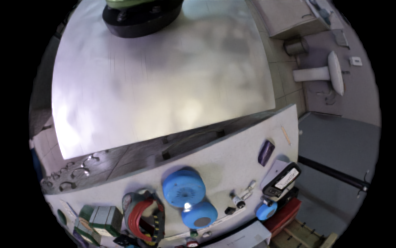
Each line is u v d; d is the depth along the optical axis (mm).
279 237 293
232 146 275
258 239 236
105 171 333
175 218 260
